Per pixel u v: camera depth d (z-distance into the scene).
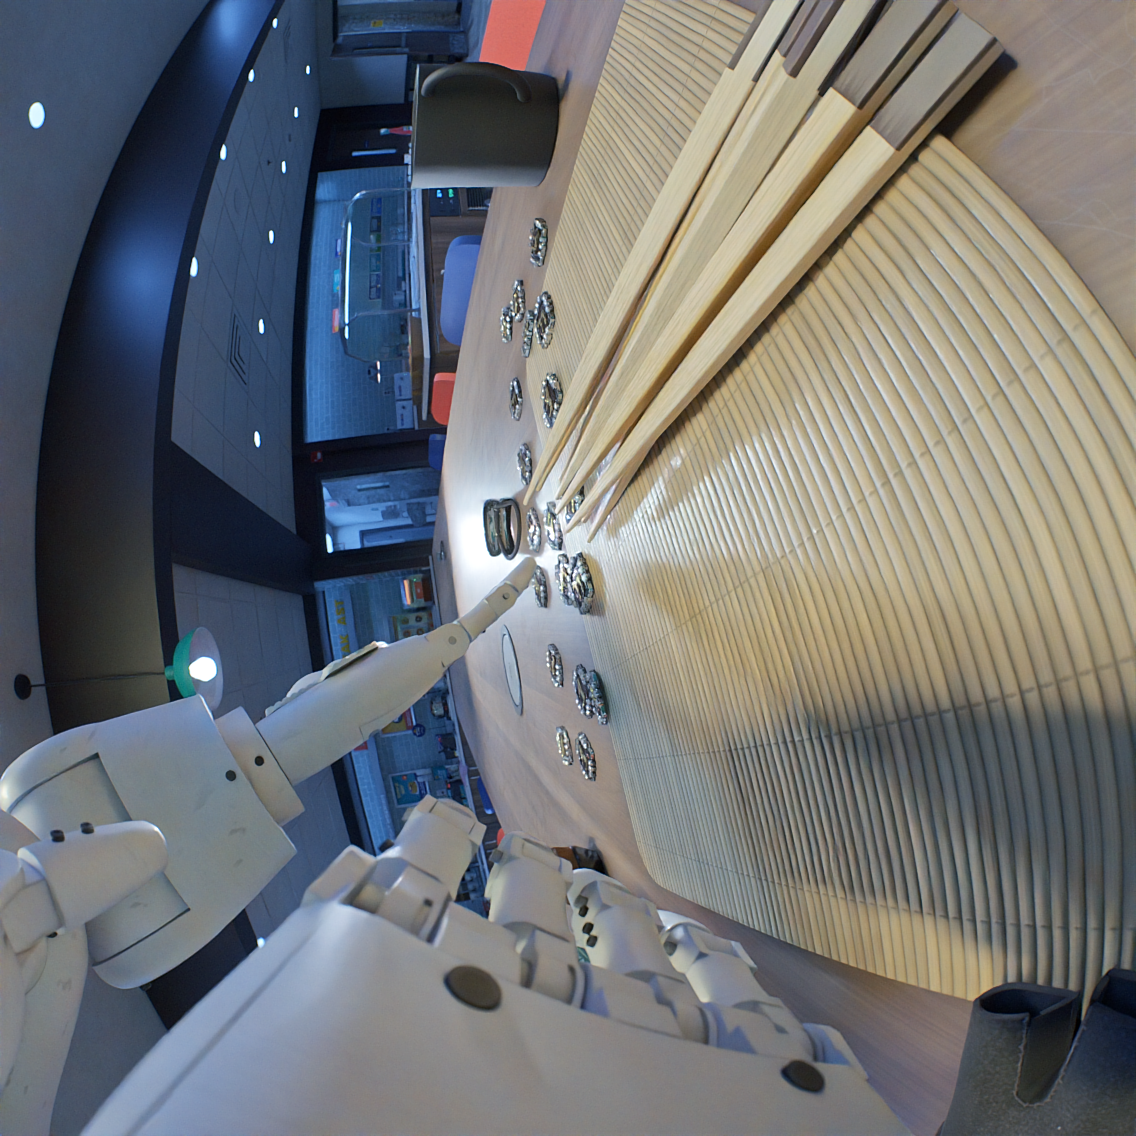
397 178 6.655
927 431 0.078
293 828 3.485
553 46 0.212
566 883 0.090
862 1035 0.094
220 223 2.826
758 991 0.065
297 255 5.813
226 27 2.096
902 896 0.086
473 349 0.591
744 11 0.081
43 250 1.424
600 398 0.188
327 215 6.701
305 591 5.131
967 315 0.064
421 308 2.709
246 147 3.047
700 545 0.163
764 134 0.075
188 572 2.521
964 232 0.059
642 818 0.240
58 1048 0.051
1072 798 0.051
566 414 0.193
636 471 0.201
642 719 0.227
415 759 6.305
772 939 0.142
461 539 0.993
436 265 2.784
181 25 1.847
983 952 0.062
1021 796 0.061
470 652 1.154
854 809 0.104
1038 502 0.059
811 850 0.119
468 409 0.685
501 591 0.254
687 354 0.140
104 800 0.127
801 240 0.086
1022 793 0.061
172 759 0.148
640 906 0.093
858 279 0.085
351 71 5.494
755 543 0.135
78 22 0.768
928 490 0.080
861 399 0.092
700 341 0.124
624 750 0.254
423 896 0.055
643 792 0.235
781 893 0.132
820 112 0.066
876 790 0.097
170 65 1.951
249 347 3.895
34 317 1.494
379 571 5.782
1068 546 0.054
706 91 0.108
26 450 1.580
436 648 0.221
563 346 0.264
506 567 0.539
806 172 0.076
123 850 0.054
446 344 2.724
